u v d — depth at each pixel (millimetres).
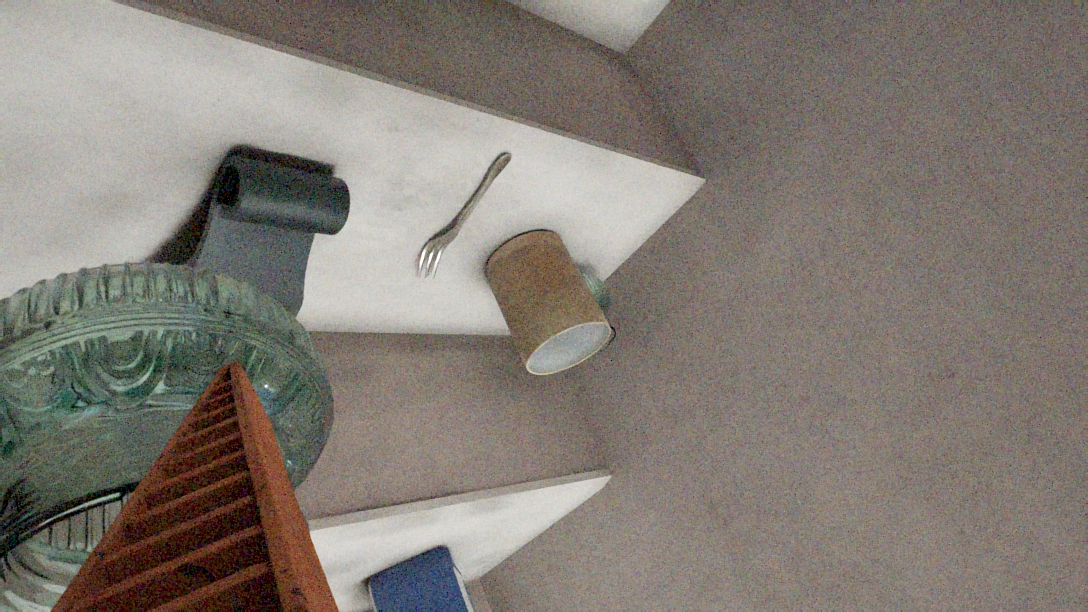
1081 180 526
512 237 663
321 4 483
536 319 629
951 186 584
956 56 583
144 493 108
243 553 83
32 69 365
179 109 417
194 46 393
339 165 504
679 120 760
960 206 579
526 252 653
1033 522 542
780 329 680
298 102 447
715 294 727
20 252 455
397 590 697
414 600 693
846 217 640
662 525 764
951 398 581
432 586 699
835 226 647
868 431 624
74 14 354
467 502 666
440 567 707
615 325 811
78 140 408
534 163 589
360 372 679
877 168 623
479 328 781
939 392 587
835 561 641
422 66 517
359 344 698
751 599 694
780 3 686
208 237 473
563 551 857
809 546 657
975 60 574
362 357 691
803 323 665
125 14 368
